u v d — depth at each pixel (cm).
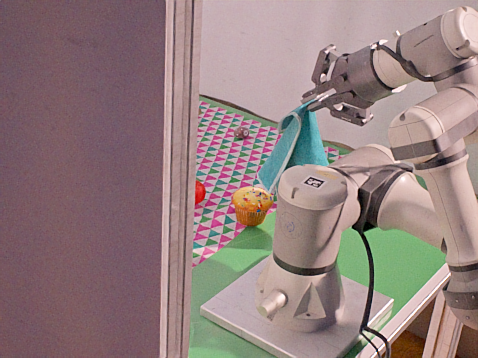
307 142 121.0
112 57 54.4
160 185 56.9
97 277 64.2
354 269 123.6
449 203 90.7
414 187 107.4
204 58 176.5
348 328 108.4
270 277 107.9
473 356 215.1
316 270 104.8
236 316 109.3
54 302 71.7
